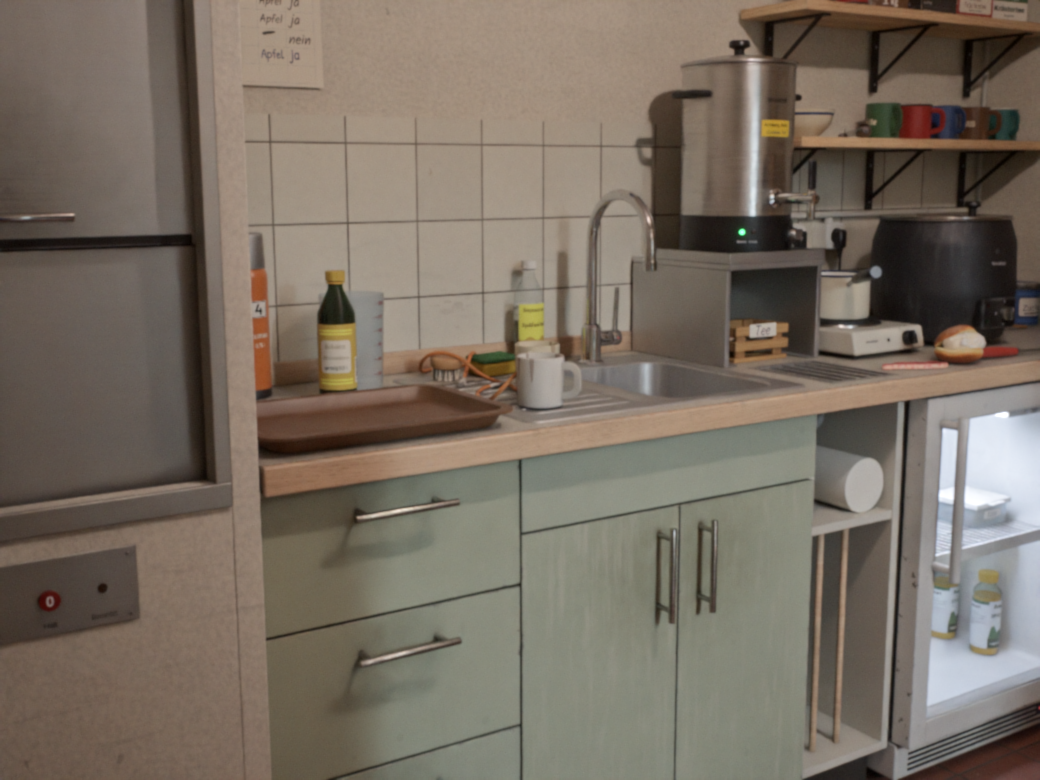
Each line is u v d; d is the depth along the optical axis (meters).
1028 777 2.595
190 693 1.603
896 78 3.059
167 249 1.555
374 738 1.818
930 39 3.107
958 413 2.408
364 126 2.281
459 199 2.414
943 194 3.203
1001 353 2.546
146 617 1.556
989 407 2.460
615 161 2.608
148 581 1.551
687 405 2.044
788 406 2.132
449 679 1.877
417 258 2.382
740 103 2.411
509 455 1.824
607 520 2.003
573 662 2.007
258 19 2.148
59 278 1.488
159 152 1.516
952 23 2.828
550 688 1.988
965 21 2.846
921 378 2.318
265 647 1.653
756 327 2.514
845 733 2.546
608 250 2.632
